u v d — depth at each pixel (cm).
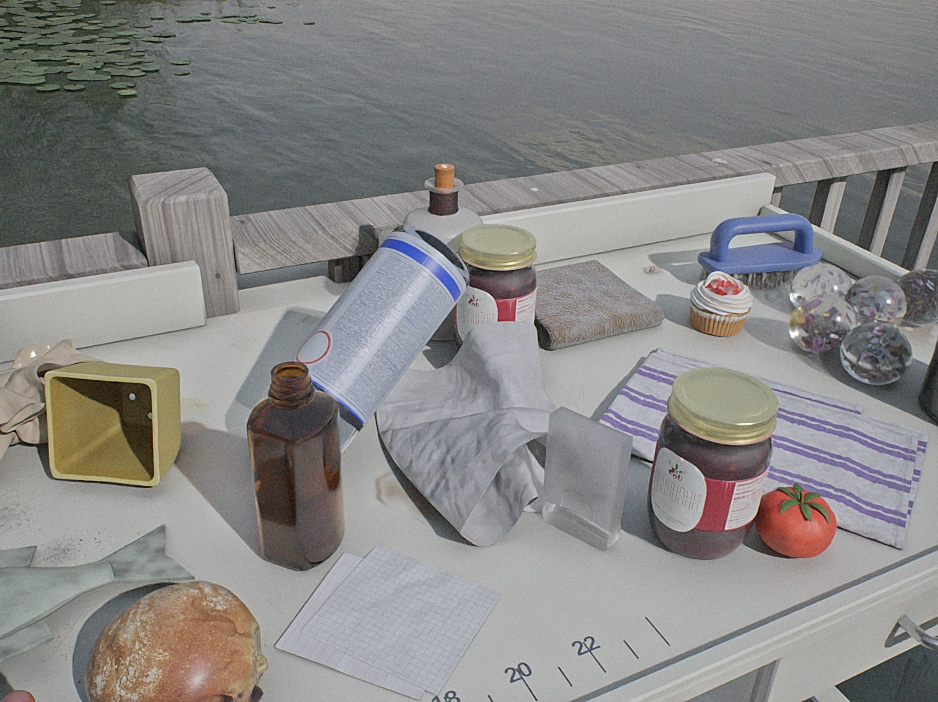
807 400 82.6
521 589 61.5
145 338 89.3
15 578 57.1
